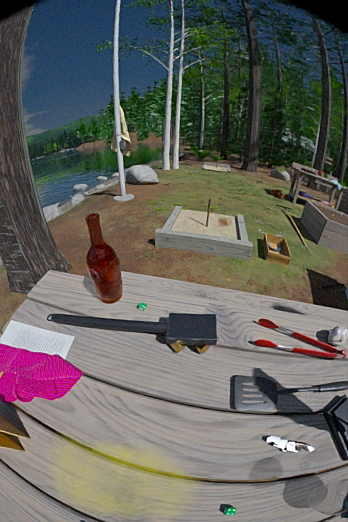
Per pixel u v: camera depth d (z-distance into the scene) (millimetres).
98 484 200
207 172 5527
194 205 3040
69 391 335
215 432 280
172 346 403
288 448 223
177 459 246
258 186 4537
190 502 179
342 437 194
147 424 296
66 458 230
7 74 390
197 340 379
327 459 180
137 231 2357
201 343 385
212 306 506
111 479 211
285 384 335
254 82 3808
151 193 3577
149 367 385
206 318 413
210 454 249
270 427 272
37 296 535
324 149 4425
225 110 7308
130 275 1078
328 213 2310
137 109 47590
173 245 2024
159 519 152
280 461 213
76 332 445
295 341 411
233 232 2284
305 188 5600
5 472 164
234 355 399
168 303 516
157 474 227
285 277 1712
